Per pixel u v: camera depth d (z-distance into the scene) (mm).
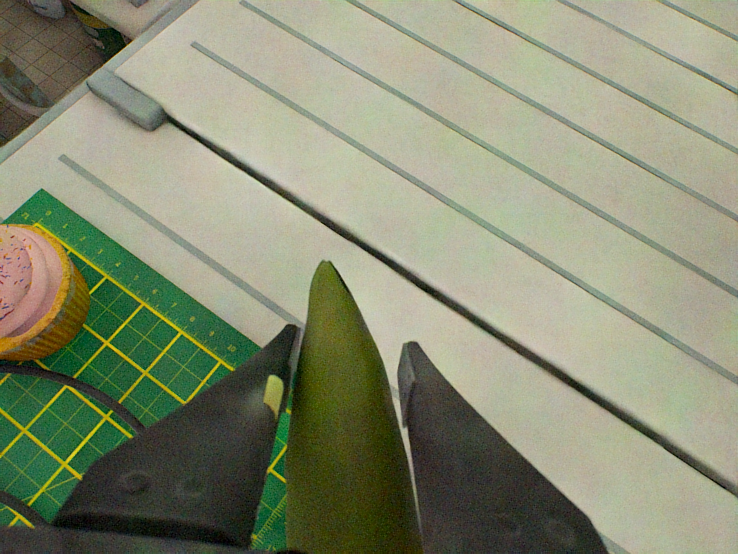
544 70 336
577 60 341
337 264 274
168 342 250
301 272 271
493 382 256
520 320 269
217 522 76
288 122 307
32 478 223
